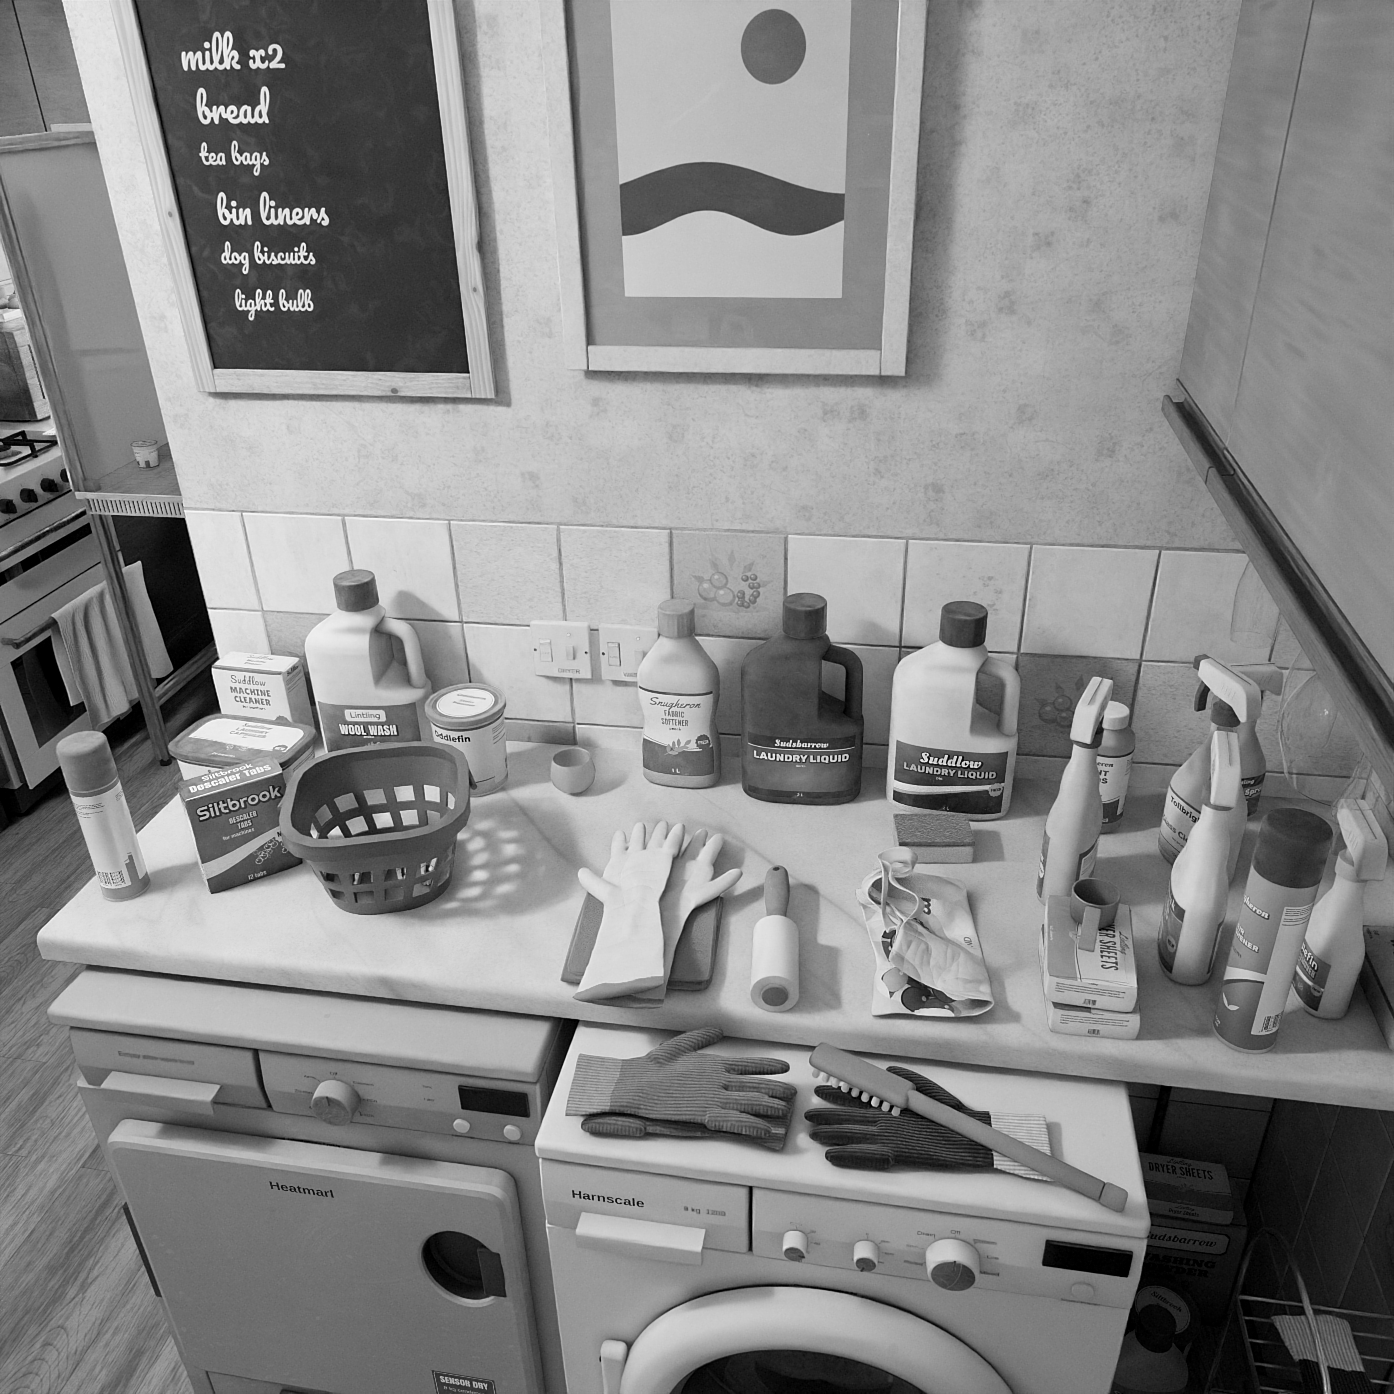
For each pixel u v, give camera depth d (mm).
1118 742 1485
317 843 1353
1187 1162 1856
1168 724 1594
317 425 1614
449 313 1498
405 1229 1409
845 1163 1154
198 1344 1614
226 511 1698
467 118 1387
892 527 1539
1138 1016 1216
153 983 1419
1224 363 1173
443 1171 1377
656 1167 1181
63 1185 2197
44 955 1436
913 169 1313
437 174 1420
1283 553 980
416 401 1572
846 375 1457
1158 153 1285
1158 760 1622
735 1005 1291
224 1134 1432
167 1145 1422
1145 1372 1650
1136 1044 1227
